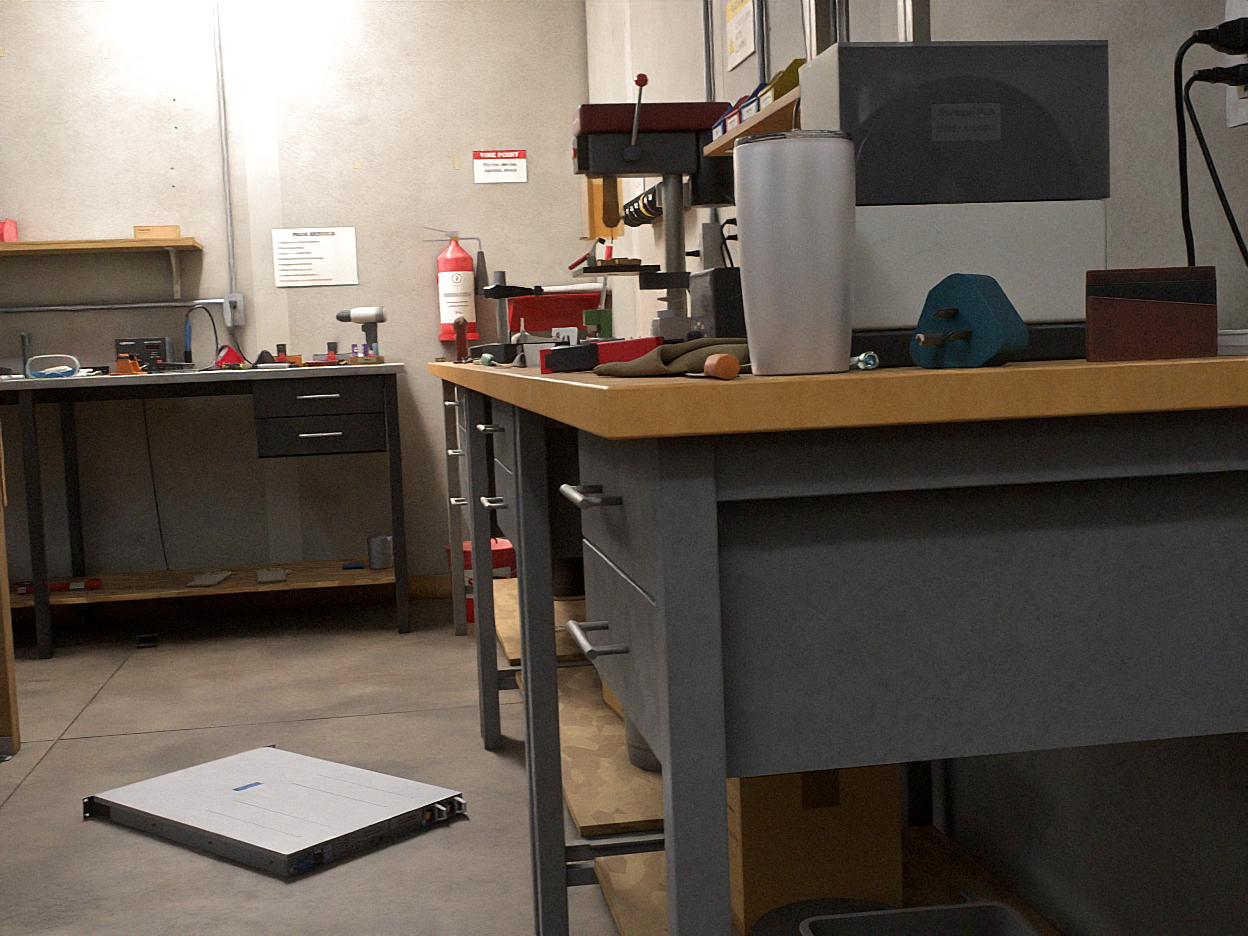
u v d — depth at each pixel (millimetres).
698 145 3225
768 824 1834
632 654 1206
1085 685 1133
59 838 2920
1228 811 1496
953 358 1083
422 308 5524
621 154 3190
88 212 5302
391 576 5006
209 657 4659
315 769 3183
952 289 1078
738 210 1078
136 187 5323
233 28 5337
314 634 4975
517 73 5516
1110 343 1092
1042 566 1120
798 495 1045
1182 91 1314
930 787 2244
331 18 5391
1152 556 1134
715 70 3522
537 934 2267
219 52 5317
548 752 2141
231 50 5341
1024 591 1119
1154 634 1139
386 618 5223
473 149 5511
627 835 2309
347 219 5454
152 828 2925
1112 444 1082
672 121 3183
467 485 3638
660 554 1032
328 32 5392
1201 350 1099
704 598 1031
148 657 4699
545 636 2128
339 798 2966
